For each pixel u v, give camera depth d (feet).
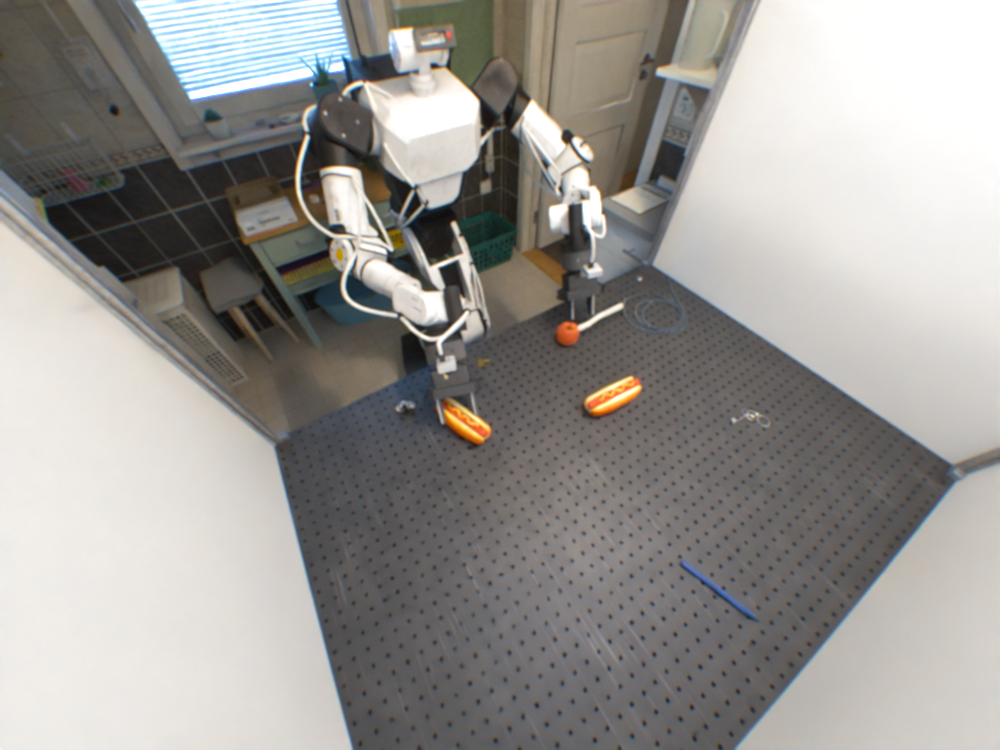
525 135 3.003
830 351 2.721
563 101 6.226
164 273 5.215
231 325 6.725
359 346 6.815
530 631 1.901
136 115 4.279
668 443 2.547
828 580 1.989
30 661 0.693
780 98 2.318
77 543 0.903
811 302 2.689
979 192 1.793
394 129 2.491
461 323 2.303
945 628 1.377
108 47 3.797
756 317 3.107
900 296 2.237
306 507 2.353
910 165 1.959
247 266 5.973
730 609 1.926
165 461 1.393
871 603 1.831
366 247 2.621
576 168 3.057
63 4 3.480
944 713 1.100
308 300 7.264
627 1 5.667
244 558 1.585
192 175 4.956
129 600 0.964
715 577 2.023
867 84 1.963
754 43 2.304
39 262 1.244
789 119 2.327
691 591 2.018
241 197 5.177
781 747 1.426
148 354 1.638
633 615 1.928
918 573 1.776
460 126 2.664
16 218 1.173
